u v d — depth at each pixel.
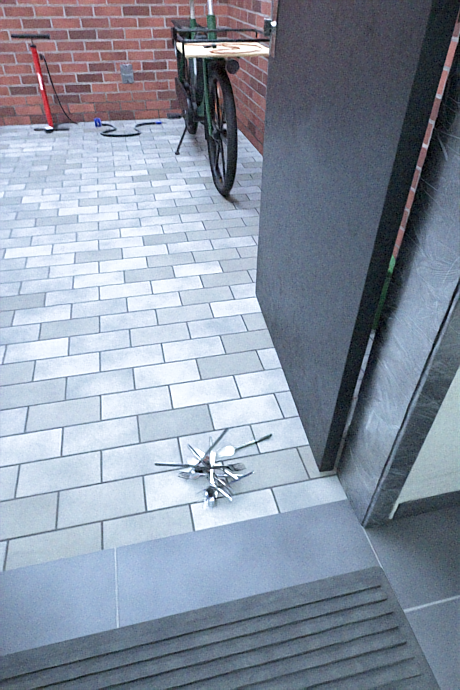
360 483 1.079
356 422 1.055
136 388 1.468
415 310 0.766
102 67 3.735
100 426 1.346
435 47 0.596
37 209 2.539
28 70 3.638
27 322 1.735
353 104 0.809
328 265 1.007
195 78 2.874
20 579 1.009
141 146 3.442
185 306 1.825
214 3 3.629
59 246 2.206
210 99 2.658
